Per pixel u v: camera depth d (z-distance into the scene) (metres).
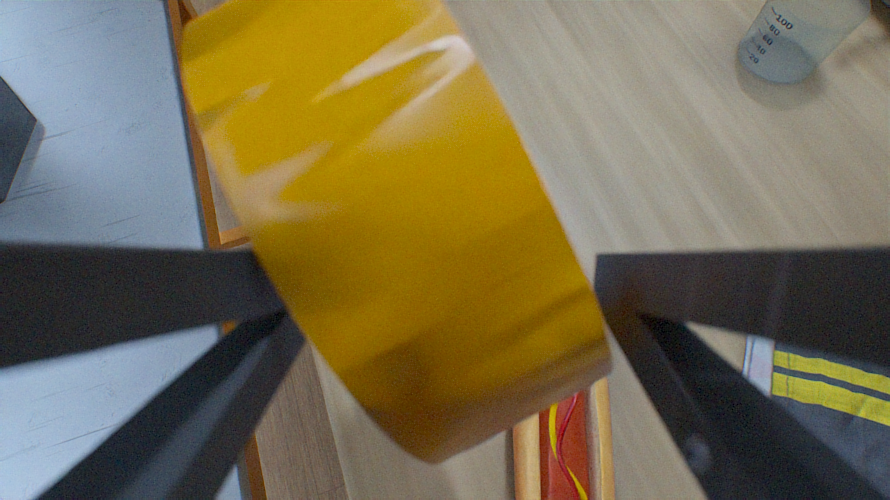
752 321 0.053
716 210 0.320
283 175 0.067
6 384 0.364
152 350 0.372
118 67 0.488
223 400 0.066
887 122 0.345
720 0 0.396
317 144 0.067
